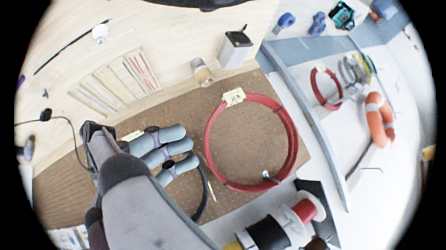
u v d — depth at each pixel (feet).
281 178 1.597
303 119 2.207
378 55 4.239
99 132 0.176
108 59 0.985
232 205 1.631
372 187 2.014
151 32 1.026
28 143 0.635
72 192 1.251
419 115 4.507
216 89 2.133
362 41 4.067
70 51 0.620
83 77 0.928
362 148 2.253
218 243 1.501
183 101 1.949
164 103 1.904
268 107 1.958
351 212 1.800
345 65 2.216
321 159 2.043
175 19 1.028
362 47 3.797
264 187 1.555
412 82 4.802
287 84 2.303
